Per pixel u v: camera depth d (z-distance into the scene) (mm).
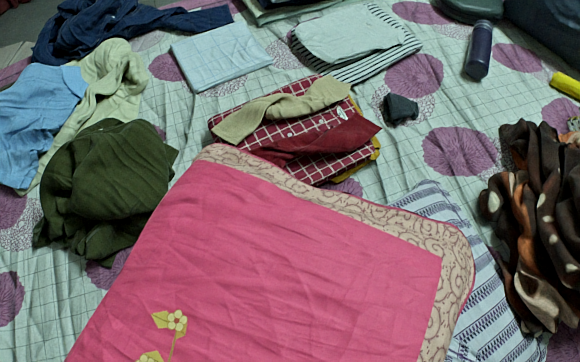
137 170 601
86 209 559
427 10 976
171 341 307
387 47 833
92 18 800
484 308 499
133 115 776
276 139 702
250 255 345
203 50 872
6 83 871
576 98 810
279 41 896
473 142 738
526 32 917
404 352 297
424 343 304
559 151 620
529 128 651
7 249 624
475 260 541
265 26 929
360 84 819
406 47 841
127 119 772
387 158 717
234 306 322
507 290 522
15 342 532
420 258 357
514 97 807
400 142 736
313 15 952
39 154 717
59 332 548
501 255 613
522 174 654
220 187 389
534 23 850
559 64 881
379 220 392
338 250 354
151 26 916
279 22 937
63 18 843
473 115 775
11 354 520
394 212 422
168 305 325
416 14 963
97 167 569
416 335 307
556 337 529
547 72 860
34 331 546
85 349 304
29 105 734
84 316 565
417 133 748
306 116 724
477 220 649
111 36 873
